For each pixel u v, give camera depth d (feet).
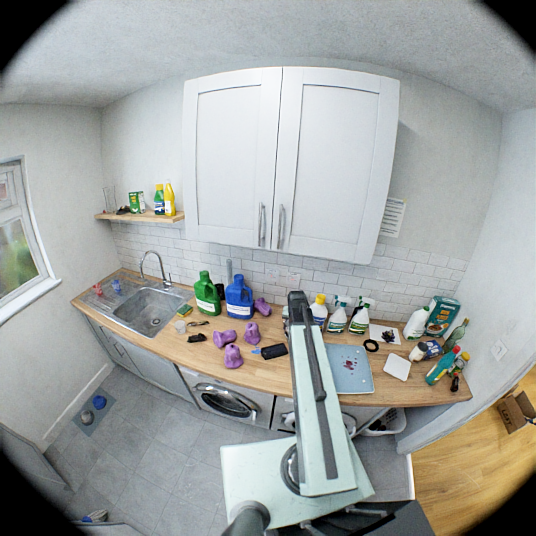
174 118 2.889
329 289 3.795
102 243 4.241
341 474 0.681
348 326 3.690
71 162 2.733
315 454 0.815
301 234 2.354
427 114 2.028
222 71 2.364
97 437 2.526
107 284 4.207
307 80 1.522
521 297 1.469
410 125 2.206
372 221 2.065
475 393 1.820
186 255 4.200
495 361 1.671
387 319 3.817
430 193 2.588
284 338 3.361
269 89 1.641
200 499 2.053
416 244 3.024
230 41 1.658
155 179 3.546
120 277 4.588
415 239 2.992
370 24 1.047
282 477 0.929
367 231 2.129
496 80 0.876
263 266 3.886
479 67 0.879
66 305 3.175
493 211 2.173
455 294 3.155
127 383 4.326
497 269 2.057
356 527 0.364
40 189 2.154
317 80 1.502
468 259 2.828
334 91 1.543
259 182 2.154
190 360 2.720
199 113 1.904
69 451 1.772
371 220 2.063
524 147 1.211
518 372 1.164
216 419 4.017
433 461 2.453
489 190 2.173
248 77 1.602
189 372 2.960
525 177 1.340
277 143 1.941
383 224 3.025
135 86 2.468
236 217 2.434
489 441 2.176
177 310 3.608
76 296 3.492
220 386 3.158
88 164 3.220
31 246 2.411
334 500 0.731
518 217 1.595
